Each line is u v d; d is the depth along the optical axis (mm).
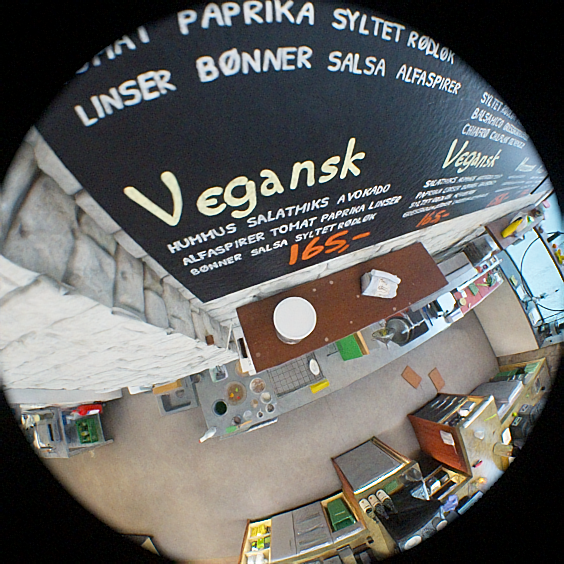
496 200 577
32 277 107
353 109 160
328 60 111
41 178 121
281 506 1834
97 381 500
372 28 84
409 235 711
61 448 1266
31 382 293
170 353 500
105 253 218
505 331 2285
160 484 1880
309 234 350
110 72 69
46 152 108
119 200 159
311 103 145
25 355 187
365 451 1938
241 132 153
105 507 1553
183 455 2088
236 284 422
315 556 937
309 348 627
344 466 1814
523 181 492
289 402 1663
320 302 691
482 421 1359
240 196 219
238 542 1565
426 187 335
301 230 329
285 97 135
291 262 426
